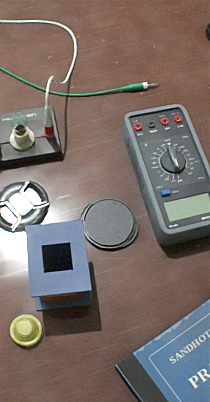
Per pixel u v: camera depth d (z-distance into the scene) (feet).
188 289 2.013
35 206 2.135
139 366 1.831
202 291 2.010
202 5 2.737
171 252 2.081
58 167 2.242
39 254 1.830
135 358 1.845
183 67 2.516
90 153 2.277
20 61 2.508
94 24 2.635
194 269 2.051
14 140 2.205
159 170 2.105
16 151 2.213
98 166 2.249
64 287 1.779
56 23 2.620
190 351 1.860
